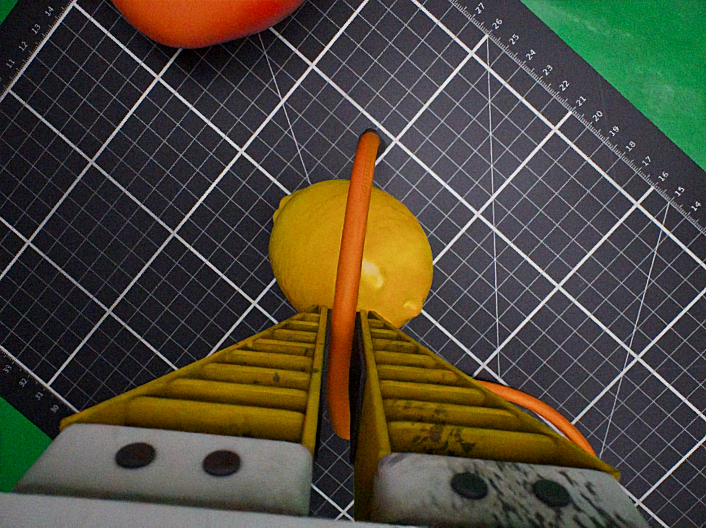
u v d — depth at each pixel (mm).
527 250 256
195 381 89
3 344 273
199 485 63
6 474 284
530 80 247
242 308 265
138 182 260
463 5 244
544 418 264
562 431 260
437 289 260
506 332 260
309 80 251
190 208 261
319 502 275
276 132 255
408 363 114
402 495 66
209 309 266
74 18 253
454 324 261
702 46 244
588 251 254
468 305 260
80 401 275
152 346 269
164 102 255
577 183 251
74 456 65
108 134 258
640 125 247
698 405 260
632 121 247
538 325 259
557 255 255
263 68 252
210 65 253
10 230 266
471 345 262
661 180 249
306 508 64
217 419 81
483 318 260
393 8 246
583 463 79
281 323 126
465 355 263
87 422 74
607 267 255
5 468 284
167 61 253
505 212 254
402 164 254
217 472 65
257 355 104
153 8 191
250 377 97
